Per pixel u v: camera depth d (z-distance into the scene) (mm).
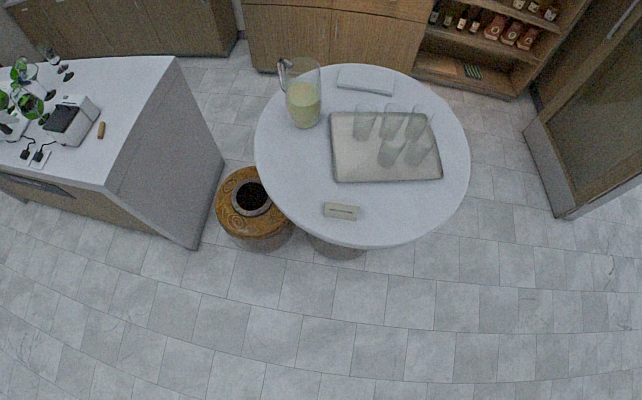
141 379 1314
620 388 1195
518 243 1686
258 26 1798
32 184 1173
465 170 854
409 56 1828
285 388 1341
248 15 1722
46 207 1749
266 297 1552
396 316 1510
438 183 833
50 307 1441
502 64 2190
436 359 1400
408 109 954
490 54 2137
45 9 1795
